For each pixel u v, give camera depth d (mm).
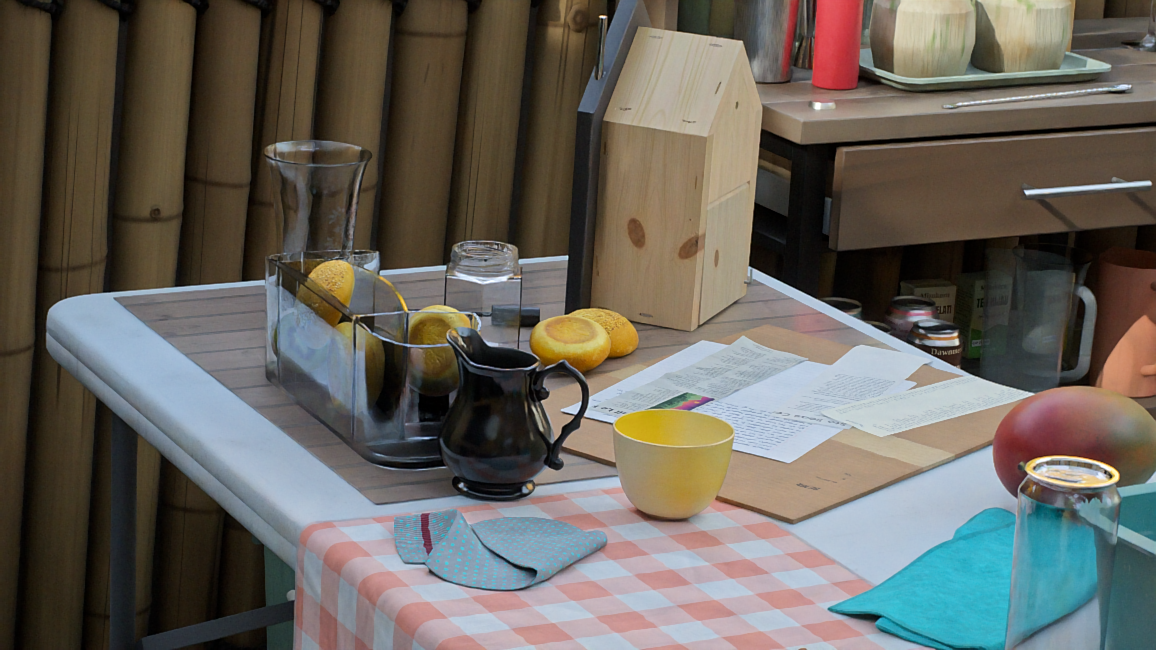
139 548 3564
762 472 2408
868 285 3963
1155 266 3686
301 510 2278
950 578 2185
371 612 2129
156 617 3632
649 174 2783
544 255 3718
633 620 2092
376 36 3524
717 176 2799
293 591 3413
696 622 2095
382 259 3633
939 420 2563
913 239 3346
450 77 3590
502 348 2342
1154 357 3641
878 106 3339
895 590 2151
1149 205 3492
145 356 2646
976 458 2489
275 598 3509
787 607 2132
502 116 3632
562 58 3655
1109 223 3472
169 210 3462
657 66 2807
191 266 3510
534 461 2305
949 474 2444
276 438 2443
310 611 2232
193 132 3475
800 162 3292
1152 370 3609
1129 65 3667
